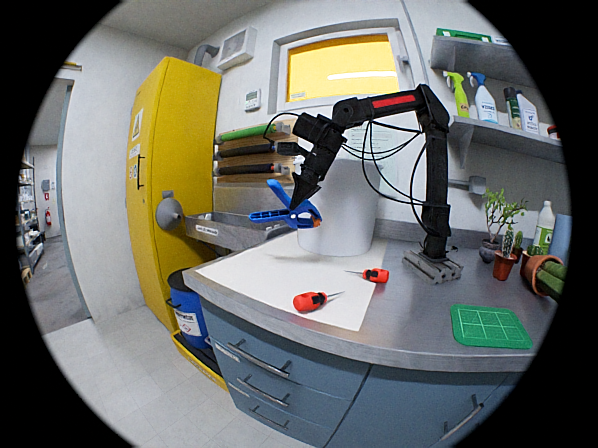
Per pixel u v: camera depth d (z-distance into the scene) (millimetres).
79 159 808
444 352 180
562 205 300
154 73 809
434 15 438
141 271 1179
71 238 810
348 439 325
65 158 691
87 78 637
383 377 260
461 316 242
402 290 380
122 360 728
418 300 331
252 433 527
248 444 457
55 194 2548
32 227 1708
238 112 1138
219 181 1268
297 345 342
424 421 210
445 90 569
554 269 152
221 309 442
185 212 1137
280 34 898
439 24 448
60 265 1502
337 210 563
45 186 2191
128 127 1153
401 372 242
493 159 516
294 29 848
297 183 425
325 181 555
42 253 1585
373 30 679
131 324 1116
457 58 413
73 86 561
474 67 408
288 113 391
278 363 381
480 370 138
